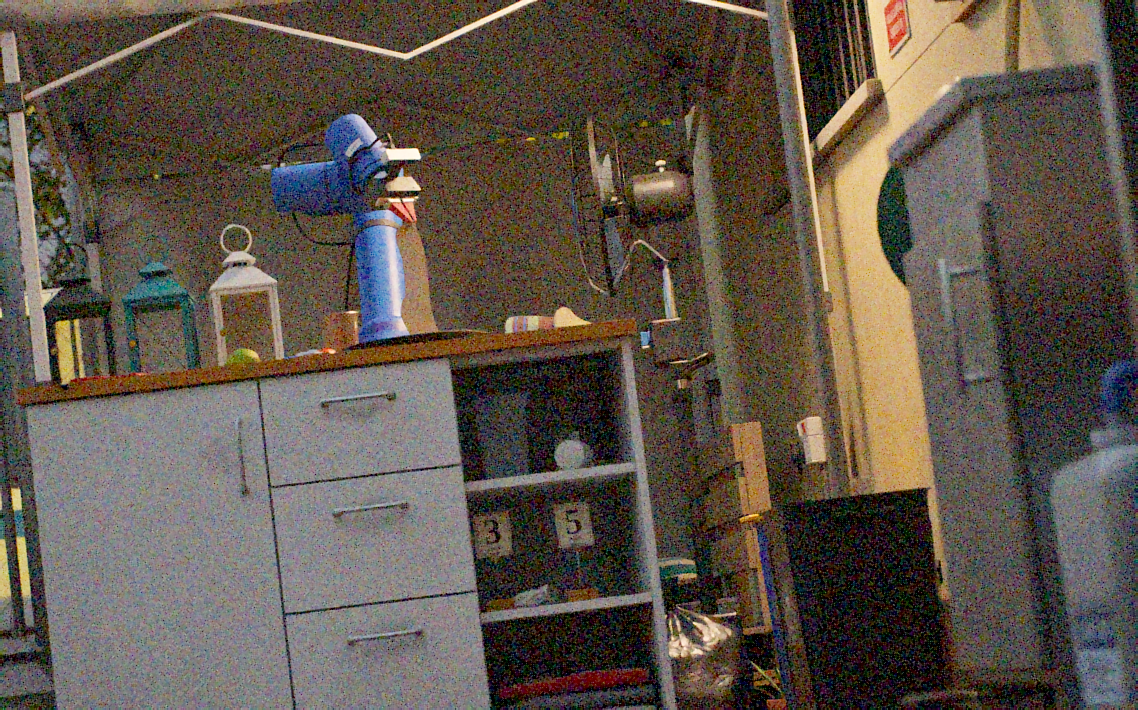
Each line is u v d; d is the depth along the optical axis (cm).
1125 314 321.2
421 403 519.7
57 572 510.7
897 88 585.5
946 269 324.4
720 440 741.9
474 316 847.7
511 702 529.4
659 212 684.1
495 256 853.4
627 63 863.3
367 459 517.7
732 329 850.8
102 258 844.2
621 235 854.3
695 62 834.2
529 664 562.9
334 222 846.6
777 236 752.3
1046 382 319.6
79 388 513.7
